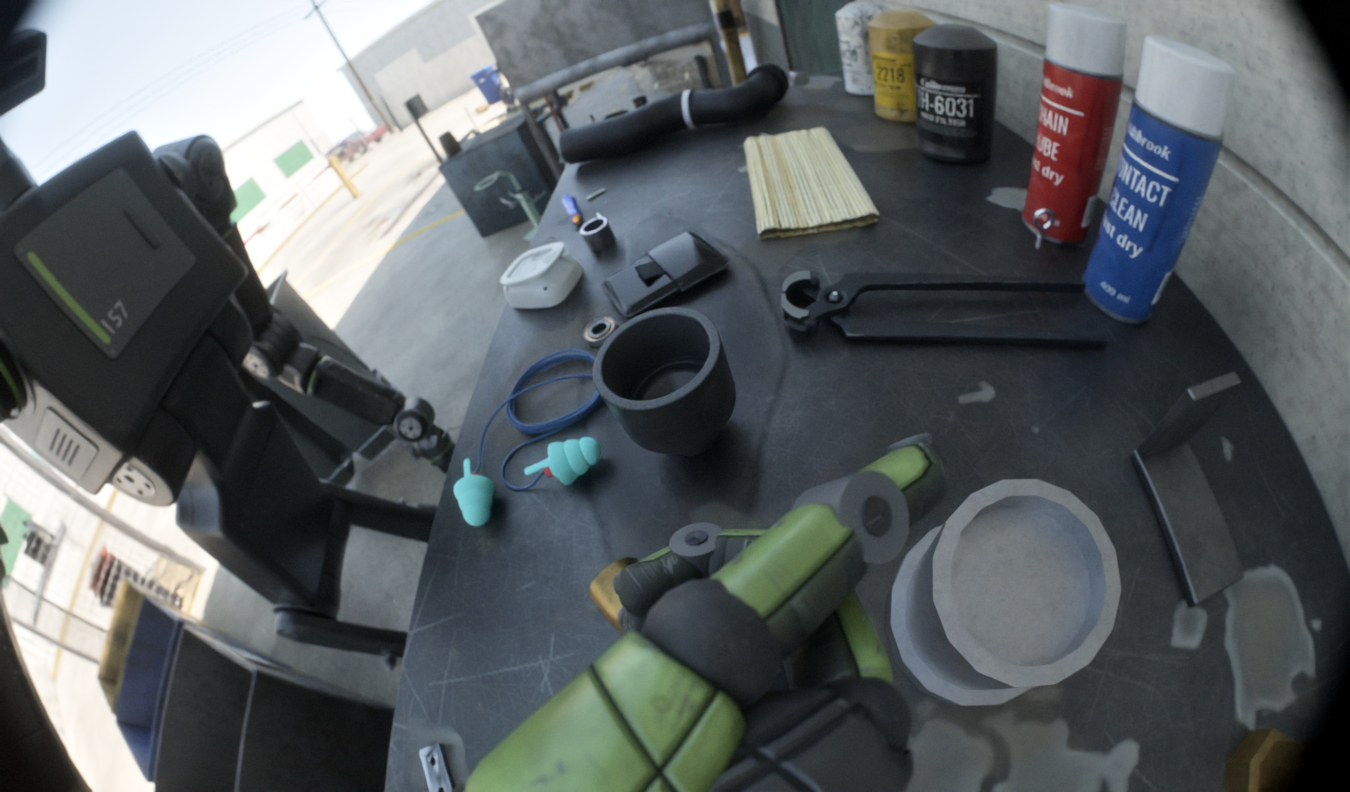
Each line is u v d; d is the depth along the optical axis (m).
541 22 1.804
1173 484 0.148
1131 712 0.104
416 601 0.275
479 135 2.675
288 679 0.633
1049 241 0.290
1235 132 0.114
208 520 0.335
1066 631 0.107
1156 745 0.086
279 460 0.481
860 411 0.264
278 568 0.438
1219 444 0.145
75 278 0.152
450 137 2.431
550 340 0.408
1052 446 0.202
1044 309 0.257
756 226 0.421
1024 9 0.289
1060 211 0.264
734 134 0.594
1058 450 0.199
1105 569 0.104
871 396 0.267
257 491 0.417
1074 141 0.216
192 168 0.298
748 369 0.313
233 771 0.622
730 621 0.055
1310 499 0.084
